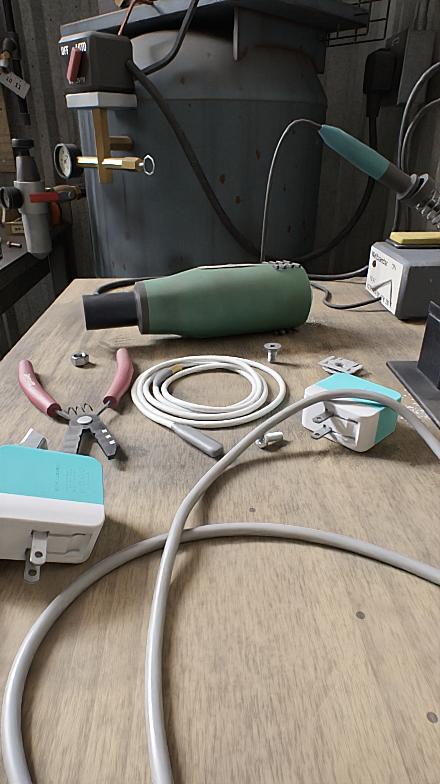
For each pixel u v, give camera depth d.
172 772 0.163
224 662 0.197
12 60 1.280
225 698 0.184
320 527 0.265
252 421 0.364
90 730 0.174
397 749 0.169
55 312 0.593
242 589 0.229
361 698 0.184
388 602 0.222
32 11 1.271
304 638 0.206
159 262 0.927
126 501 0.284
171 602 0.222
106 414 0.374
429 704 0.182
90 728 0.175
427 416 0.371
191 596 0.225
